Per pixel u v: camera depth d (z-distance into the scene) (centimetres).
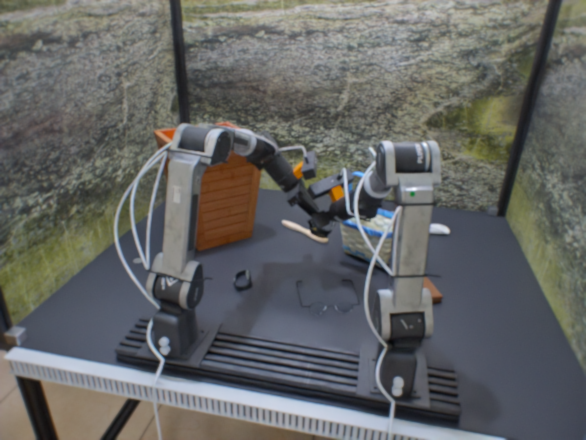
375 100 152.2
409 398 78.9
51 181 105.0
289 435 163.8
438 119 150.7
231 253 129.5
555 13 128.7
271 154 111.6
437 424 78.6
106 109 122.5
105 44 118.8
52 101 102.3
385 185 71.4
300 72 153.3
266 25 149.0
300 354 89.9
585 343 91.7
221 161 83.3
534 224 128.4
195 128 83.5
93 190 120.9
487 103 145.4
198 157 80.3
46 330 97.6
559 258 109.0
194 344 89.2
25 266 100.0
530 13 132.4
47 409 106.4
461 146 152.9
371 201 92.1
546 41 132.7
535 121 137.8
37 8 95.0
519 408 82.2
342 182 108.1
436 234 144.0
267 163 107.0
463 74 143.2
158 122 151.5
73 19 106.0
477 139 150.9
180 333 84.5
